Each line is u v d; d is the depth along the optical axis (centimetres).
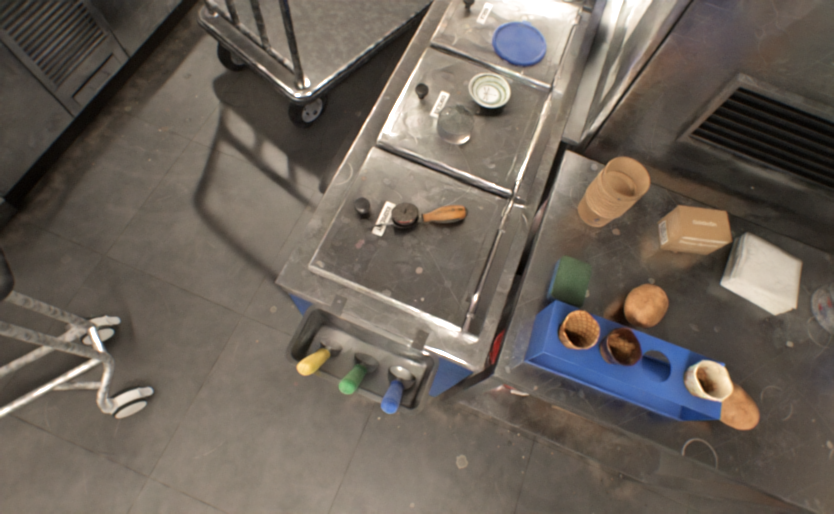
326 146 200.5
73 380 155.3
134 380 157.2
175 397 156.5
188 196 185.0
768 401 85.0
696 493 121.4
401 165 92.8
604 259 92.8
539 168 99.6
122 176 185.4
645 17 87.6
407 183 91.3
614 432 147.8
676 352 75.6
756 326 90.6
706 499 161.3
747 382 86.0
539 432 145.5
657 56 79.0
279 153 196.8
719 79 78.1
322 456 154.2
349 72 183.2
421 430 160.4
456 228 88.6
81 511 141.7
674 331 88.4
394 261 84.8
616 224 96.2
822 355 89.7
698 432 81.6
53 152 181.7
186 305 168.6
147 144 192.0
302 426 157.1
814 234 101.0
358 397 162.5
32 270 167.7
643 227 96.6
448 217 86.3
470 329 81.8
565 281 86.5
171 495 145.7
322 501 149.2
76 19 167.9
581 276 87.3
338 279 82.7
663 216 98.2
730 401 77.9
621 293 90.3
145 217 179.8
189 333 164.9
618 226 96.1
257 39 173.1
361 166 95.3
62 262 169.9
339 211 87.5
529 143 98.3
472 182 95.0
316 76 177.8
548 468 159.9
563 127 104.6
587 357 73.8
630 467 144.3
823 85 72.4
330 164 197.3
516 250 91.6
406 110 98.1
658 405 82.3
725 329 89.7
